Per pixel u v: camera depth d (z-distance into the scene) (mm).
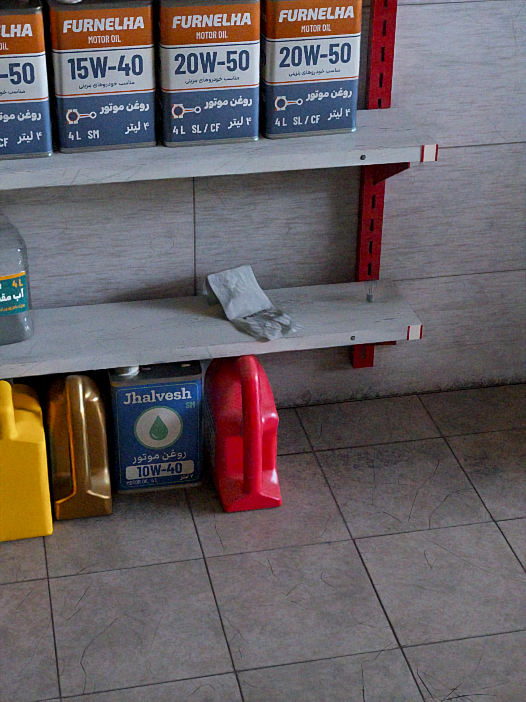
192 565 2315
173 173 2209
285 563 2324
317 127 2312
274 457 2477
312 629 2173
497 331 2805
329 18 2218
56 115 2203
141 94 2206
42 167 2167
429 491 2524
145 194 2466
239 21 2174
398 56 2440
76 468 2346
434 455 2633
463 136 2553
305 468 2585
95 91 2182
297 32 2214
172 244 2531
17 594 2240
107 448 2424
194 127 2248
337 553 2351
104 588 2257
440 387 2847
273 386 2749
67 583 2268
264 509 2464
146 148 2253
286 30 2207
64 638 2146
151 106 2222
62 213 2448
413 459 2620
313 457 2620
